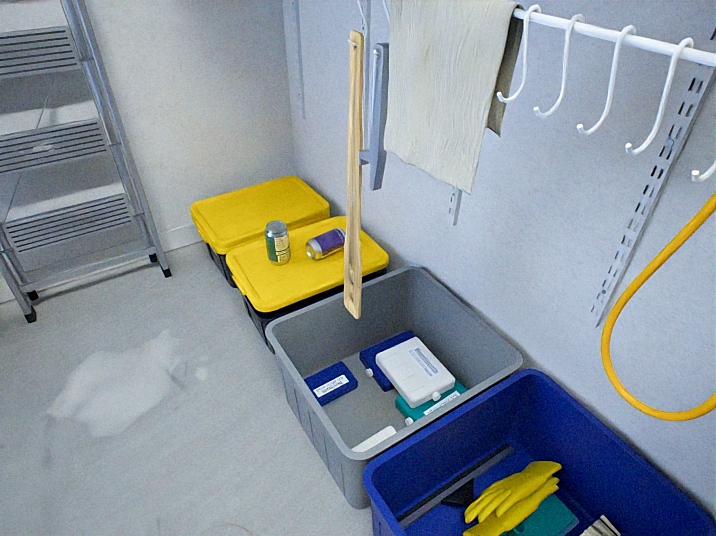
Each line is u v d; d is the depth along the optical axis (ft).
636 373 2.821
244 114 5.542
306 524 3.390
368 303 4.231
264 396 4.245
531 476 3.307
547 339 3.365
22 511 3.429
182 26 4.699
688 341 2.481
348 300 3.127
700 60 1.016
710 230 2.211
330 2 4.302
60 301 5.183
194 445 3.861
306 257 4.615
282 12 5.152
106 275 5.541
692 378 2.529
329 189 5.641
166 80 4.886
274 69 5.447
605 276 2.735
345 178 5.196
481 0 1.445
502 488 3.277
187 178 5.584
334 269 4.474
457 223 3.798
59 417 4.047
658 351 2.649
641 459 2.868
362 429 3.865
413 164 1.993
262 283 4.302
